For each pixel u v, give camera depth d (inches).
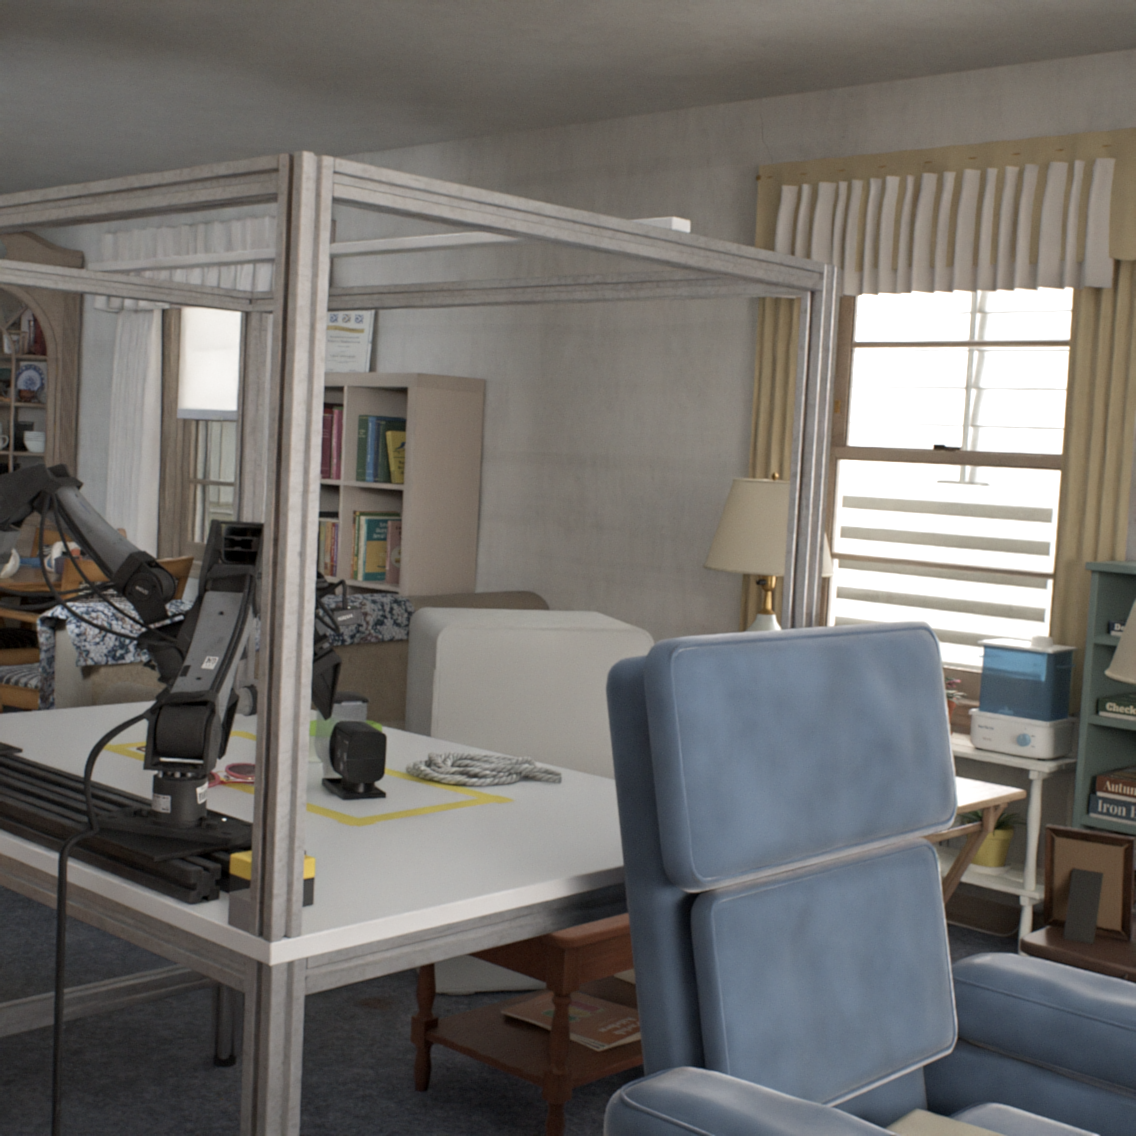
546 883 78.15
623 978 141.47
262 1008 67.43
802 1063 75.76
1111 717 158.84
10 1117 118.57
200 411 285.46
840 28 167.07
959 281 177.83
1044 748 166.26
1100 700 159.86
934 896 85.69
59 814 80.24
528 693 149.66
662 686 72.36
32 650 249.01
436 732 147.71
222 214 278.95
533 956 118.45
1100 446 170.30
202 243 270.24
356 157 254.35
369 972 70.88
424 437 227.08
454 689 147.81
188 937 71.01
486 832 87.70
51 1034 135.41
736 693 74.42
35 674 212.87
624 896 83.77
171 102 221.80
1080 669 171.85
